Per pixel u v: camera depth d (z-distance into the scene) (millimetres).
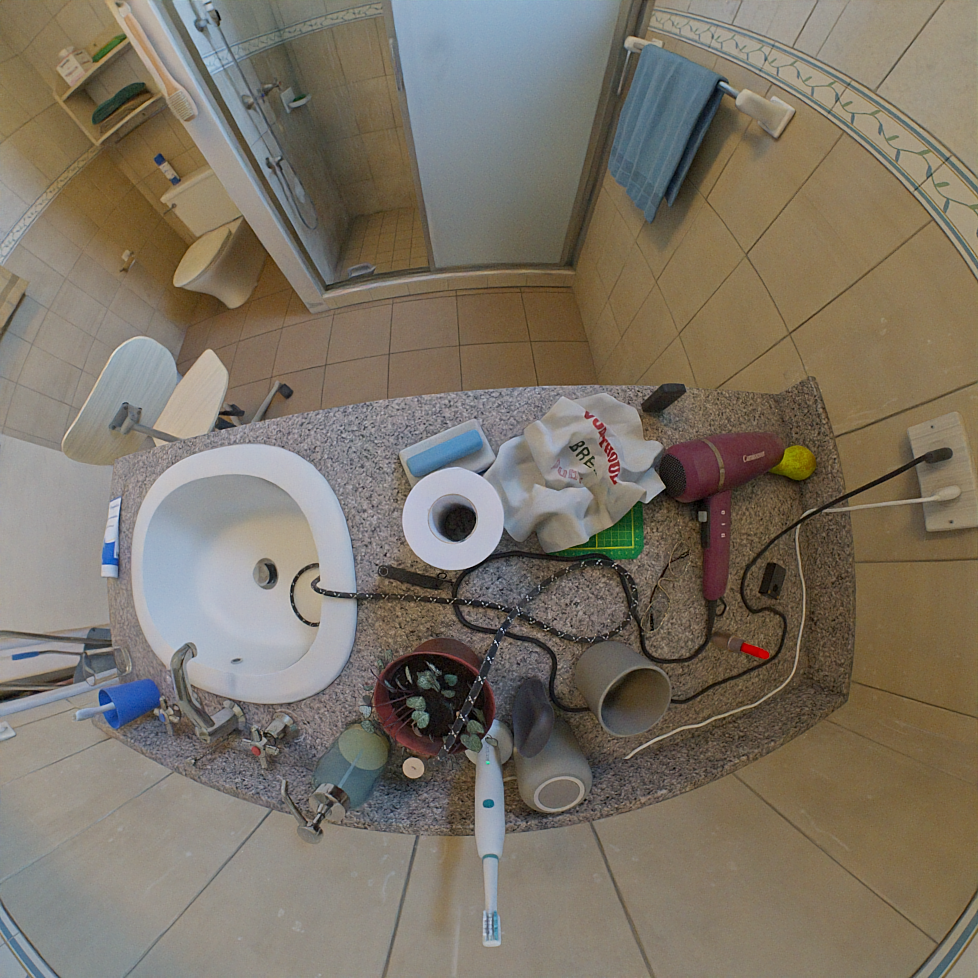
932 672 114
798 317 326
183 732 298
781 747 229
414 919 113
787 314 347
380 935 92
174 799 171
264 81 410
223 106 324
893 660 177
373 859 180
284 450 382
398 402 399
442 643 318
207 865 107
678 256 592
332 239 1319
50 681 525
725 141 291
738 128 246
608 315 1086
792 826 115
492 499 271
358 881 148
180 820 145
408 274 1305
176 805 163
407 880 159
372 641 345
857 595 261
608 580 358
